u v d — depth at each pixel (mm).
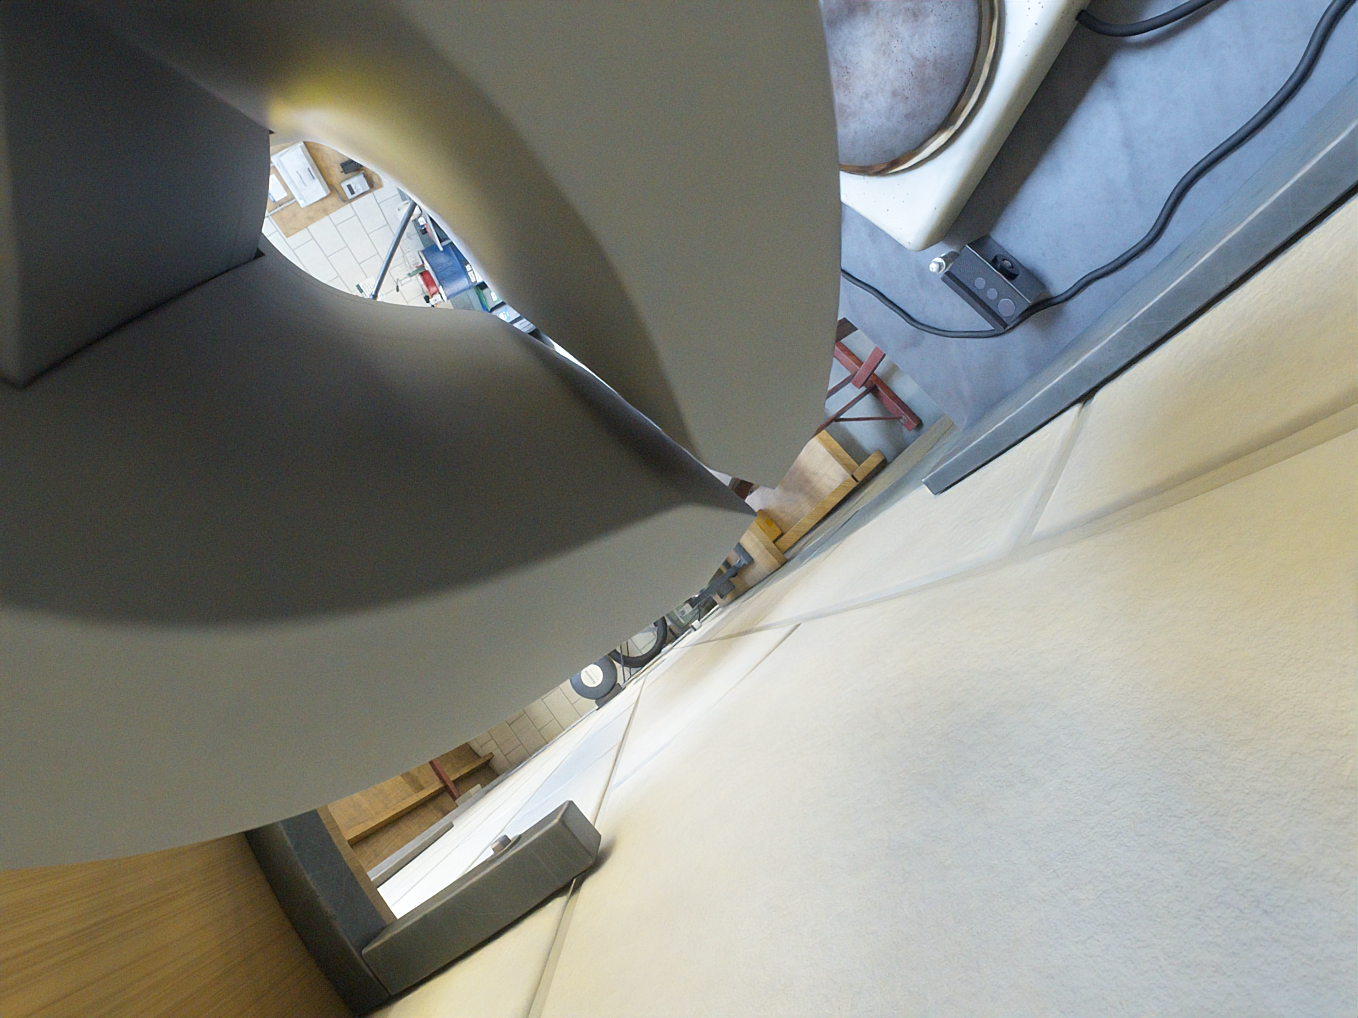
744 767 152
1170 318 114
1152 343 126
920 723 92
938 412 1271
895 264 296
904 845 60
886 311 333
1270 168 68
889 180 208
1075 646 67
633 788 236
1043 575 99
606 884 127
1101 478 106
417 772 2428
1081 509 105
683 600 54
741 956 59
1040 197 178
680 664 939
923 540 240
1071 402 178
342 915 116
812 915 59
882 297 323
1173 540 60
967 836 52
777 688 220
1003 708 72
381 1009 99
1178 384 95
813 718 148
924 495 365
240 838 113
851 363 1414
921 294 295
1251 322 70
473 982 96
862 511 778
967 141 158
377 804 1840
